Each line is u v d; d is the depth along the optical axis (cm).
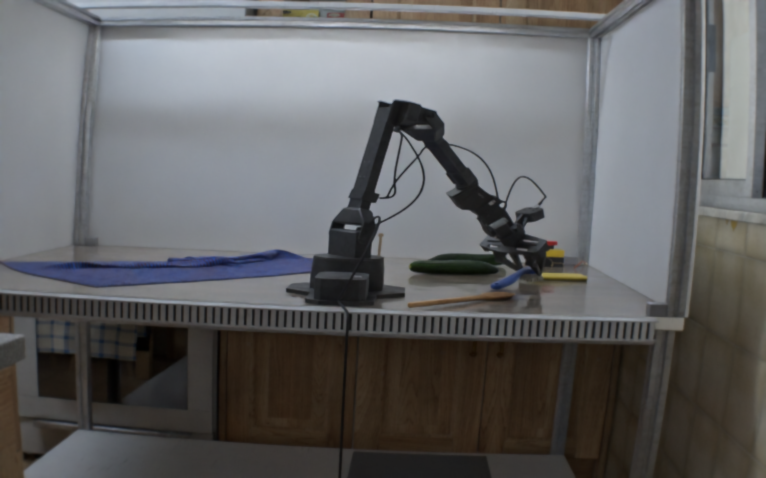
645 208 194.7
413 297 177.1
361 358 276.2
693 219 158.3
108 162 260.4
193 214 260.8
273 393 278.3
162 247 261.6
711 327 186.3
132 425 276.8
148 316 159.0
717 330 181.9
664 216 178.7
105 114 259.5
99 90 259.1
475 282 205.8
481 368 274.9
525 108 256.2
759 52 173.9
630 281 204.0
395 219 259.3
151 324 163.2
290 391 278.0
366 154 182.6
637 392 247.2
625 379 264.5
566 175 257.2
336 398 277.4
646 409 161.9
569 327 157.5
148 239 261.6
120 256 232.6
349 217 180.1
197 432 276.0
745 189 179.6
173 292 170.2
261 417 279.4
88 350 262.1
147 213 261.1
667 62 179.8
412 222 259.2
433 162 258.0
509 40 255.0
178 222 261.0
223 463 239.7
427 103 256.9
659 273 179.5
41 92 226.4
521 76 255.6
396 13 293.5
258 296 170.1
